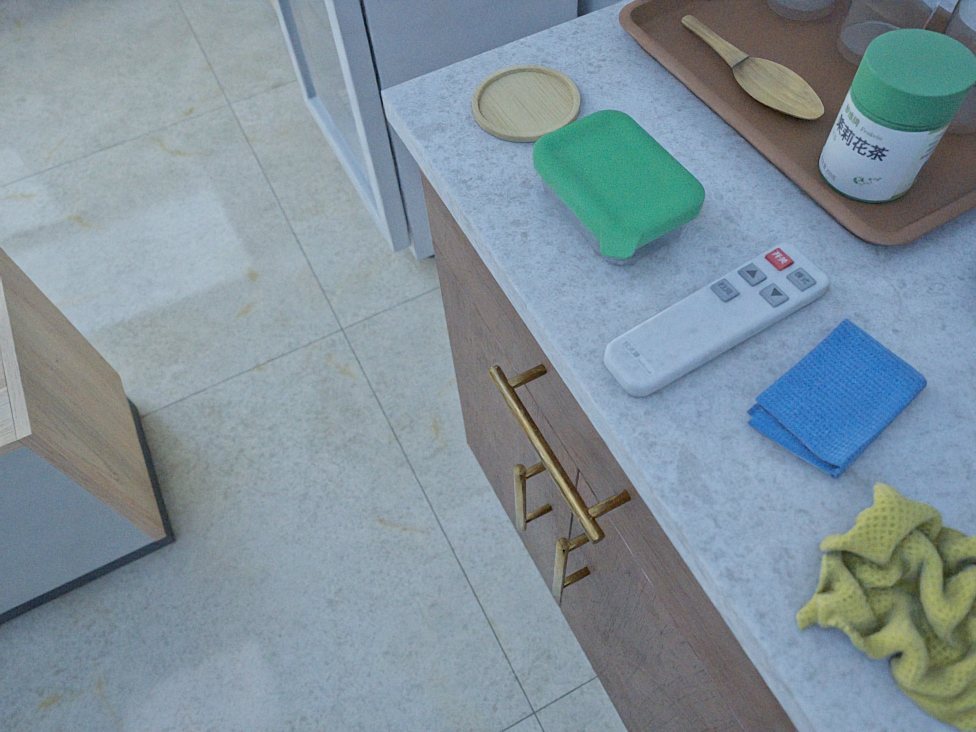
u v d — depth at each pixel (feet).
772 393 1.492
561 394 1.990
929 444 1.463
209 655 3.859
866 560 1.302
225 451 4.480
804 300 1.609
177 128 6.059
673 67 1.993
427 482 4.301
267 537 4.179
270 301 5.064
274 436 4.515
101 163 5.888
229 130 6.010
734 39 2.133
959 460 1.442
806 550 1.367
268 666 3.814
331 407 4.600
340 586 4.011
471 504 4.215
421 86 2.121
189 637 3.913
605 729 3.576
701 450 1.483
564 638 3.806
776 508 1.412
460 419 4.505
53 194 5.733
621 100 2.043
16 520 3.339
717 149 1.923
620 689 3.046
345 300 5.033
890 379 1.496
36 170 5.887
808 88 1.931
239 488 4.347
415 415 4.537
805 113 1.919
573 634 3.814
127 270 5.283
